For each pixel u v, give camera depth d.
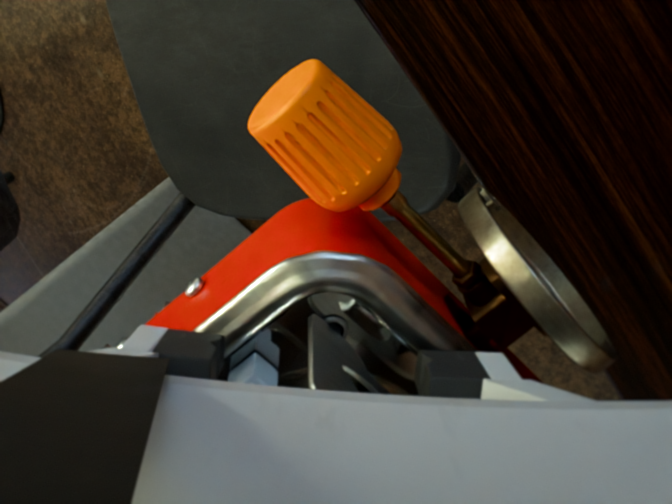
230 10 0.800
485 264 0.154
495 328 0.153
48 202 1.830
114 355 0.085
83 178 1.728
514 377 0.114
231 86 0.839
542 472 0.062
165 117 0.896
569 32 0.333
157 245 0.907
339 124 0.135
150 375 0.072
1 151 1.841
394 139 0.140
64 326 1.186
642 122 0.332
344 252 0.131
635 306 0.369
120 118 1.593
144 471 0.059
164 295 1.326
